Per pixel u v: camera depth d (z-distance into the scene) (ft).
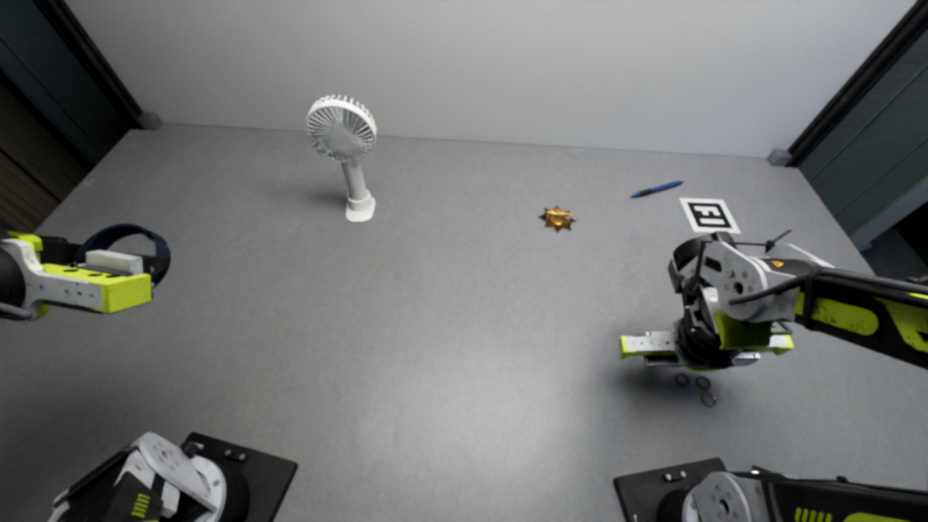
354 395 1.710
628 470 1.576
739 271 1.096
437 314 1.970
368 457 1.564
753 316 1.050
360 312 1.958
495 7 2.130
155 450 1.115
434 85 2.508
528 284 2.104
